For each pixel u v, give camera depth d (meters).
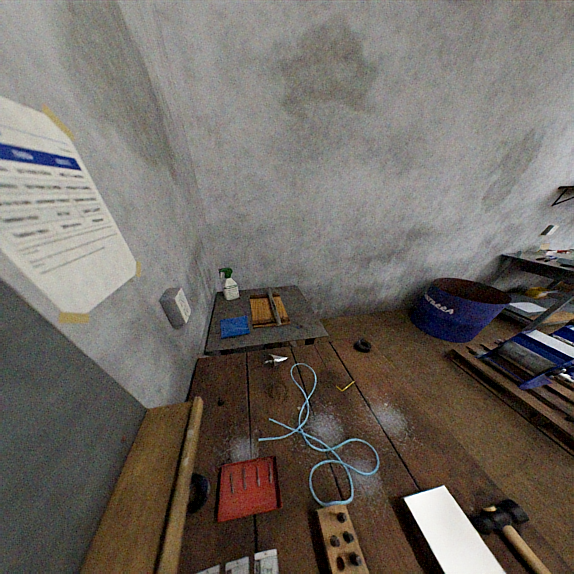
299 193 1.310
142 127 0.526
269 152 1.137
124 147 0.427
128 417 0.298
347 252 1.687
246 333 0.949
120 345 0.340
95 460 0.233
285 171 1.213
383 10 0.882
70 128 0.289
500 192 1.593
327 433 0.503
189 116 0.981
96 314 0.296
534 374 1.396
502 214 1.739
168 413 0.340
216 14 0.807
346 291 1.991
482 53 1.036
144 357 0.407
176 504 0.231
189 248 0.835
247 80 0.940
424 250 1.837
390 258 1.821
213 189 1.202
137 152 0.482
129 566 0.201
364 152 1.227
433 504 0.363
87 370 0.236
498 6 0.940
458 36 0.979
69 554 0.192
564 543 0.794
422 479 0.423
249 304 1.210
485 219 1.739
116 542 0.215
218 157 1.107
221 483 0.406
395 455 0.462
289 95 1.001
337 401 0.581
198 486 0.413
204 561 0.329
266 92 0.978
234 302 1.232
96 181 0.329
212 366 0.697
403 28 0.928
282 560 0.330
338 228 1.527
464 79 1.091
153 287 0.481
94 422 0.237
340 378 0.652
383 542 0.347
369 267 1.843
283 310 1.131
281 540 0.349
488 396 1.366
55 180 0.254
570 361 1.158
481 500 0.394
